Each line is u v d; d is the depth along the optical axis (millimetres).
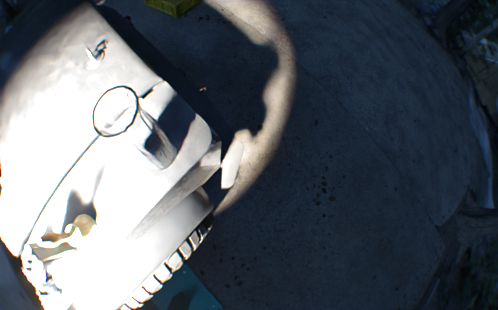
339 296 1342
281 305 1247
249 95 1648
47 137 270
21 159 227
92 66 341
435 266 1622
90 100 324
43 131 268
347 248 1470
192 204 637
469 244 1692
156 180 364
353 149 1728
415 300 1443
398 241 1592
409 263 1554
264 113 1632
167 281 1132
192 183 539
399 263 1531
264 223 1405
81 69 332
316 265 1388
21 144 234
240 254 1311
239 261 1295
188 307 1024
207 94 1575
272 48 1842
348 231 1515
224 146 825
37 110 269
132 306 448
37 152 252
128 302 445
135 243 437
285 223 1435
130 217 333
